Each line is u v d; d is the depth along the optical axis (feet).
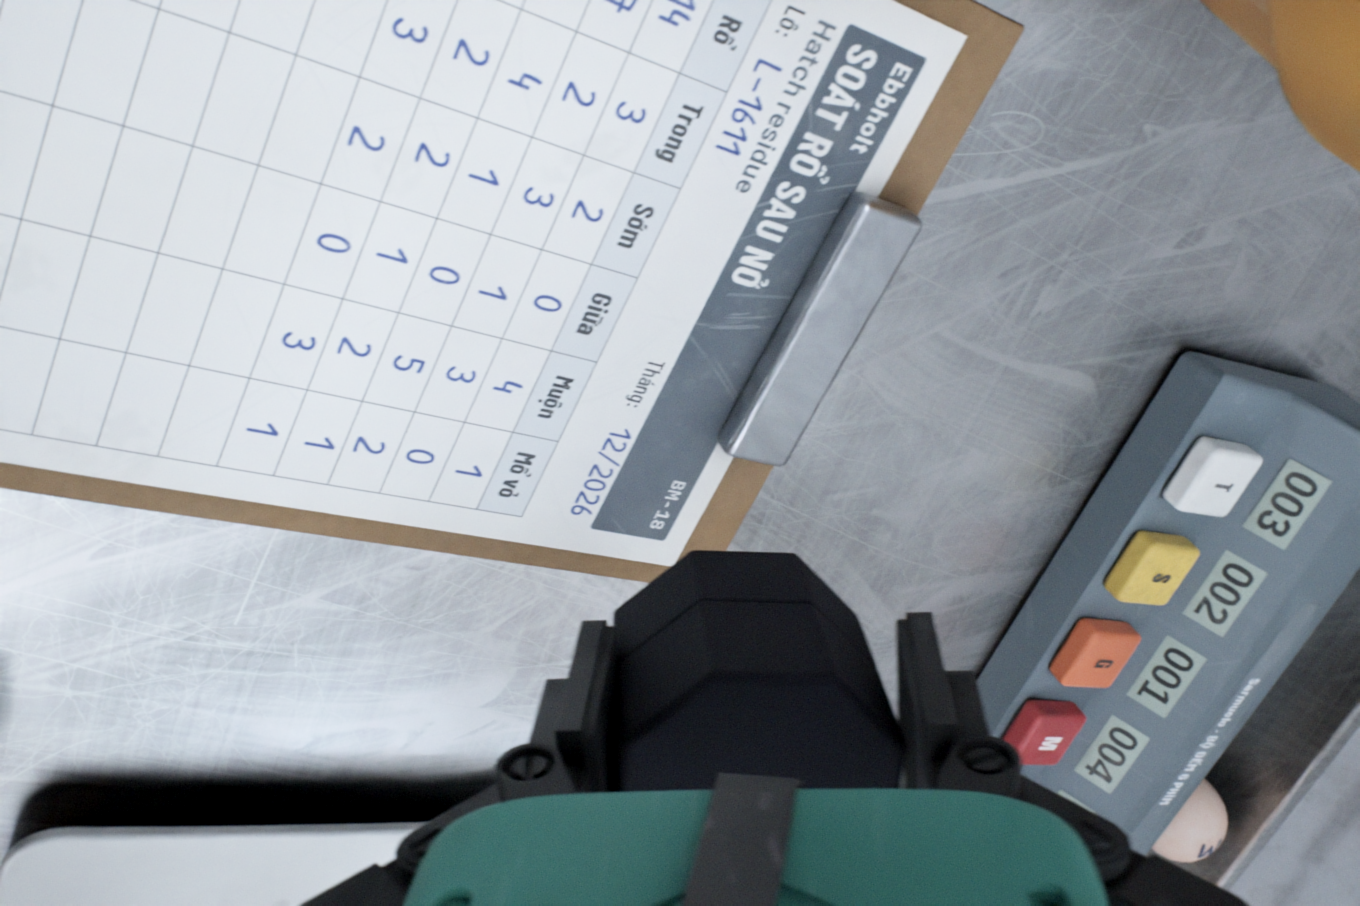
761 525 1.588
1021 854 0.604
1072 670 1.768
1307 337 1.761
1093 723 1.883
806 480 1.573
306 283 1.188
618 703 0.850
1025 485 1.722
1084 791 1.912
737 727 0.809
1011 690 1.842
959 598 1.804
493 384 1.320
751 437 1.436
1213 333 1.688
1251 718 2.150
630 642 0.894
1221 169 1.534
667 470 1.468
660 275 1.320
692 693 0.798
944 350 1.535
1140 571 1.695
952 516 1.704
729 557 0.924
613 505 1.468
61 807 1.438
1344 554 1.713
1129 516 1.705
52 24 0.996
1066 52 1.363
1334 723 2.021
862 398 1.531
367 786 1.590
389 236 1.192
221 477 1.268
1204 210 1.560
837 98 1.281
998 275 1.500
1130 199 1.508
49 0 0.986
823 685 0.801
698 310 1.361
